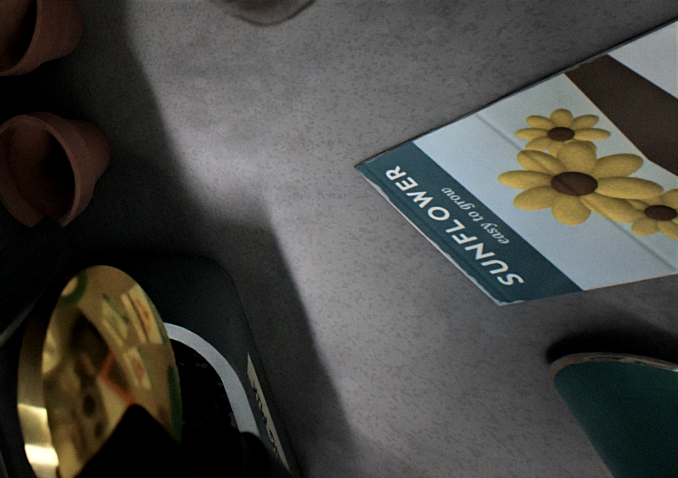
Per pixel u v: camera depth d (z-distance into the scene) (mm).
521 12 127
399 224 157
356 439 181
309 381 192
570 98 121
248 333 194
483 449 150
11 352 269
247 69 189
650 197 113
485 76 134
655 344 118
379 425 174
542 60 125
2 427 244
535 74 127
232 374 129
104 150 242
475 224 140
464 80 138
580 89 119
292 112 178
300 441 200
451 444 157
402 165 152
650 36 109
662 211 112
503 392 144
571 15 120
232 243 209
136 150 244
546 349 134
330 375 185
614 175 117
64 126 200
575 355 123
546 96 124
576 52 120
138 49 231
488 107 133
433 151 145
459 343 150
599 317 125
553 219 127
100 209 274
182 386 189
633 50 112
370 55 155
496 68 132
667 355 117
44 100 297
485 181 137
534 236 131
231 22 191
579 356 122
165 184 233
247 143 195
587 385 116
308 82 172
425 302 156
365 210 165
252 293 205
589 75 118
